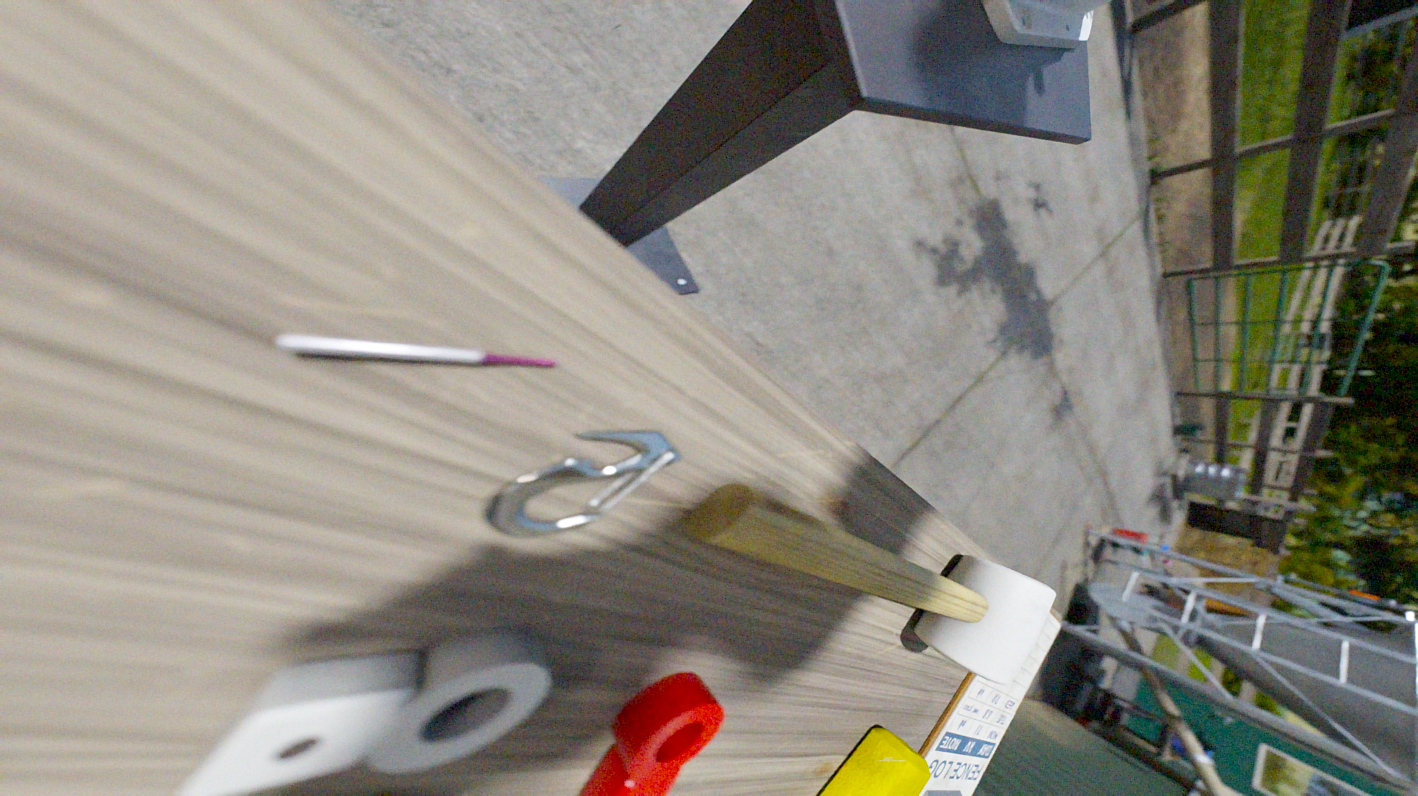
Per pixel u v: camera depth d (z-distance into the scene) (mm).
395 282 104
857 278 1491
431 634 119
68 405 79
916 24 202
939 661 326
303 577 102
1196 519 8580
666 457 144
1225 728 4932
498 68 797
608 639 153
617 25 910
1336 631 2818
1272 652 2800
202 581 92
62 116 75
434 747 106
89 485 82
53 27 73
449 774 127
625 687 160
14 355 75
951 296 1887
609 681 155
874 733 269
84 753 86
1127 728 4912
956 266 1877
